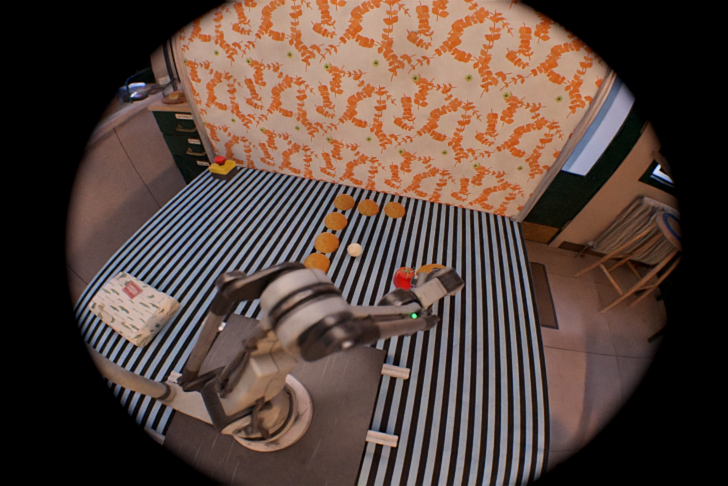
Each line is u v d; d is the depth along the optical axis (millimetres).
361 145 827
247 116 817
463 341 604
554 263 1850
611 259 1927
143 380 308
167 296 561
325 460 406
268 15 563
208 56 669
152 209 1576
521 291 714
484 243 829
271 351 252
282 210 854
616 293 1704
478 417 493
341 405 471
